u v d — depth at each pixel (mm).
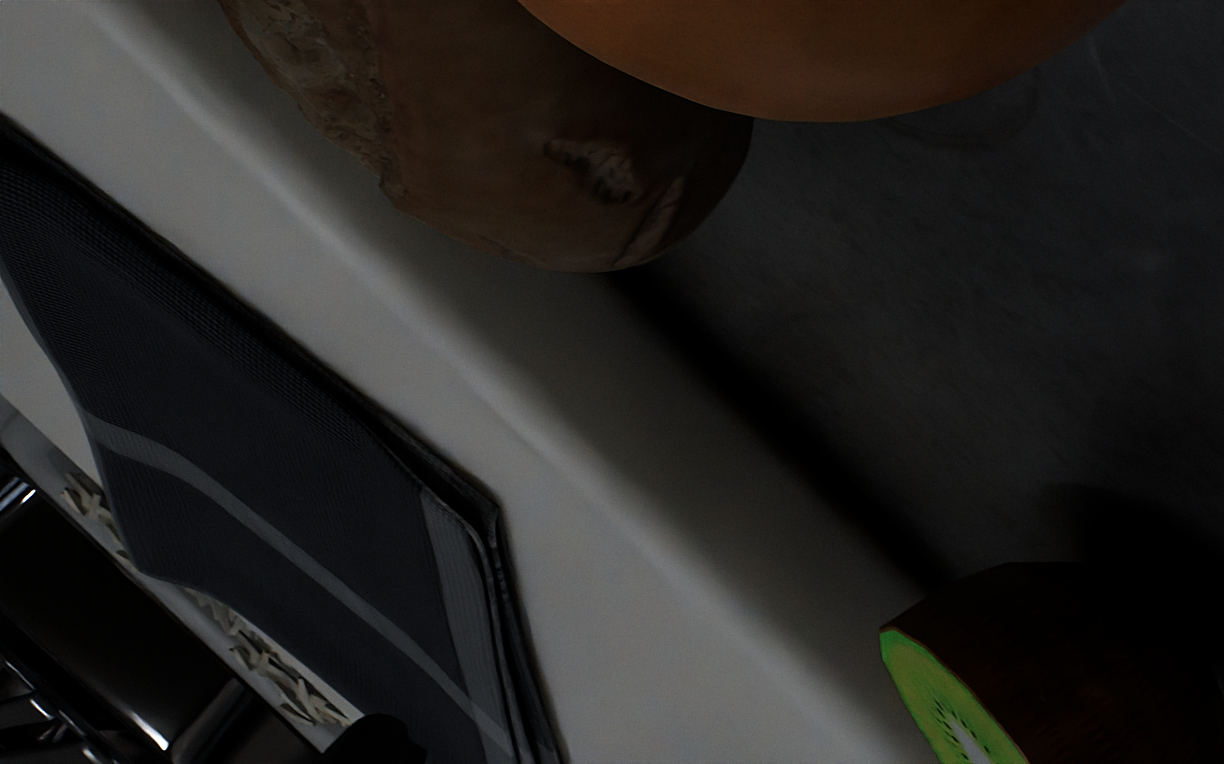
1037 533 437
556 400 463
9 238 554
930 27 214
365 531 563
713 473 470
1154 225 342
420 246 459
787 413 469
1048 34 221
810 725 481
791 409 467
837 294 420
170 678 1311
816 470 480
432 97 331
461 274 461
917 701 437
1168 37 309
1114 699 400
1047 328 382
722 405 472
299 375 513
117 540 946
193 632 1007
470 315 461
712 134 355
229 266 507
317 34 336
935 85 223
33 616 1295
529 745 611
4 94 521
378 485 527
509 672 574
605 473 465
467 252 461
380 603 603
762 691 485
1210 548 400
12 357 700
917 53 217
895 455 452
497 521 510
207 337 527
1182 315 354
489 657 562
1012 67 225
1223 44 303
